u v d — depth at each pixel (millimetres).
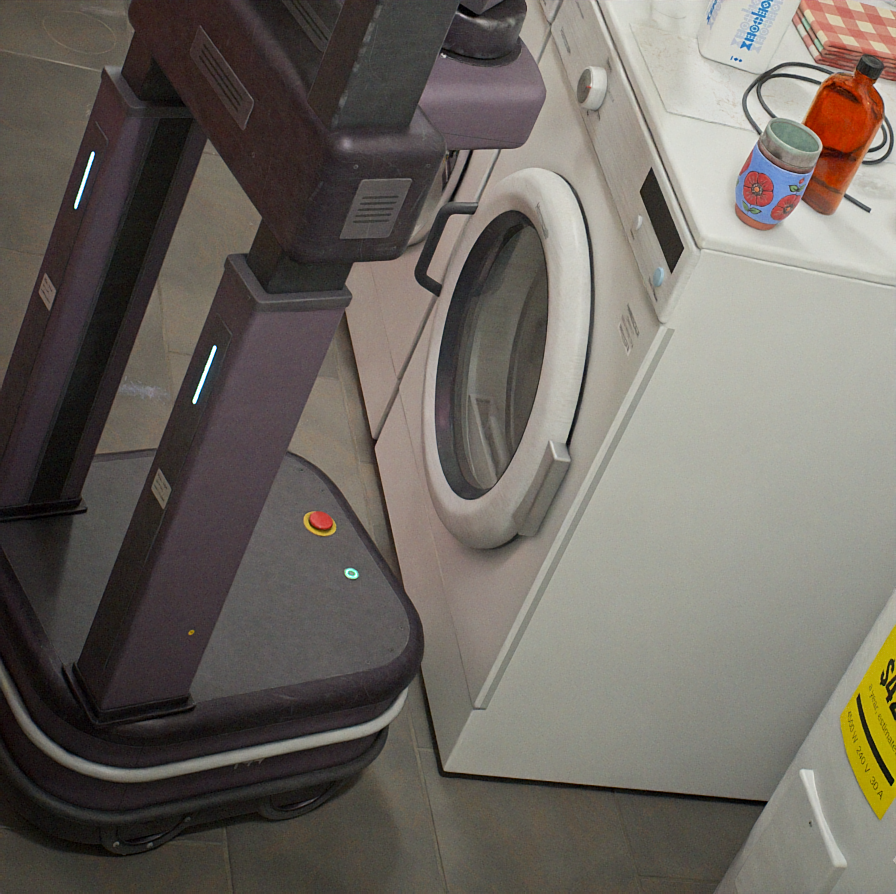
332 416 3975
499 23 2711
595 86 3272
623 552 3217
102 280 2912
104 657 2845
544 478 3169
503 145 2752
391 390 3888
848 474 3236
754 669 3425
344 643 3149
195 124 2834
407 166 2522
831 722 2774
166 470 2718
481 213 3515
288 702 3032
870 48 3473
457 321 3585
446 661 3453
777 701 3480
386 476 3834
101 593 3044
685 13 3411
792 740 3541
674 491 3173
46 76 4446
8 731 3004
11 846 3014
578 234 3242
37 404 2988
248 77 2581
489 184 3644
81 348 2968
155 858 3090
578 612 3265
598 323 3175
